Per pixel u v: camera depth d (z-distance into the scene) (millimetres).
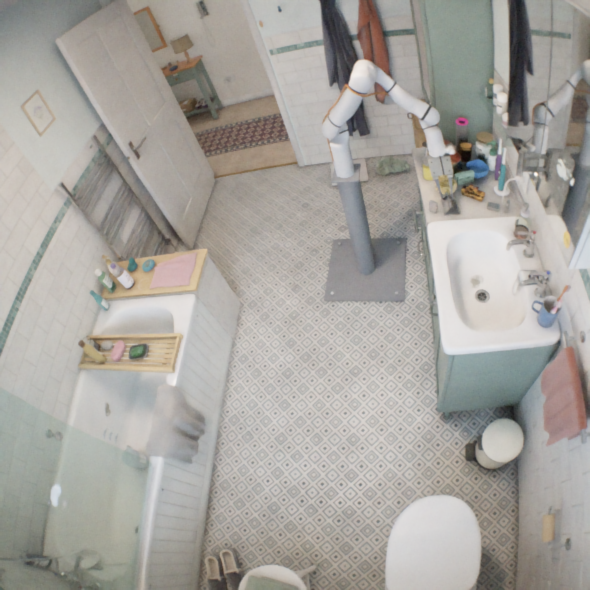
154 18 3481
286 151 3588
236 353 2487
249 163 3631
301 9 2175
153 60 2582
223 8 3422
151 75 2545
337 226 2871
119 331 2262
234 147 3870
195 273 2156
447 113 1742
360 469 1892
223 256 3003
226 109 4493
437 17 1318
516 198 1554
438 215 1618
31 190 1723
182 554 1627
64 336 1951
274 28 2316
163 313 2165
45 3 1540
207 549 1806
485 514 1568
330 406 2136
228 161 3753
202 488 1942
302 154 3290
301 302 2578
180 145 3007
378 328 2328
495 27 1276
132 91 2315
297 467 1982
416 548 1226
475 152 1788
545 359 1292
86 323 2143
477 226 1527
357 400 2114
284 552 1722
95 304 2237
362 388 2146
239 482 2005
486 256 1579
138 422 2221
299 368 2317
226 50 3892
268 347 2452
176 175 2947
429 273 2029
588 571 674
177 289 2125
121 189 2417
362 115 2723
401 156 3148
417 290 2400
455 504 1286
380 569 1557
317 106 2859
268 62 2548
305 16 2221
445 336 1301
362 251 2361
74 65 1733
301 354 2366
